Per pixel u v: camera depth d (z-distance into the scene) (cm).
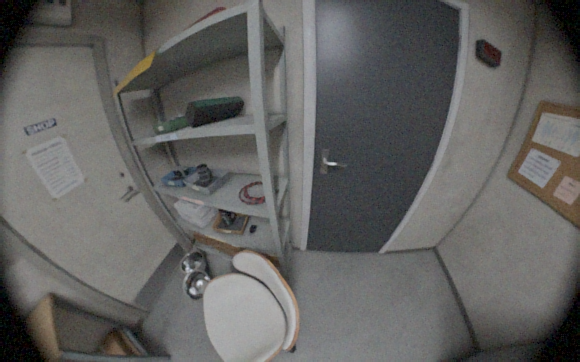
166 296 67.7
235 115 63.2
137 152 58.9
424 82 41.1
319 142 69.6
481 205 52.1
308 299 83.5
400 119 54.0
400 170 67.6
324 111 61.0
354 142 65.8
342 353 44.6
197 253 105.0
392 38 35.4
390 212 84.6
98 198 37.1
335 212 92.9
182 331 48.0
